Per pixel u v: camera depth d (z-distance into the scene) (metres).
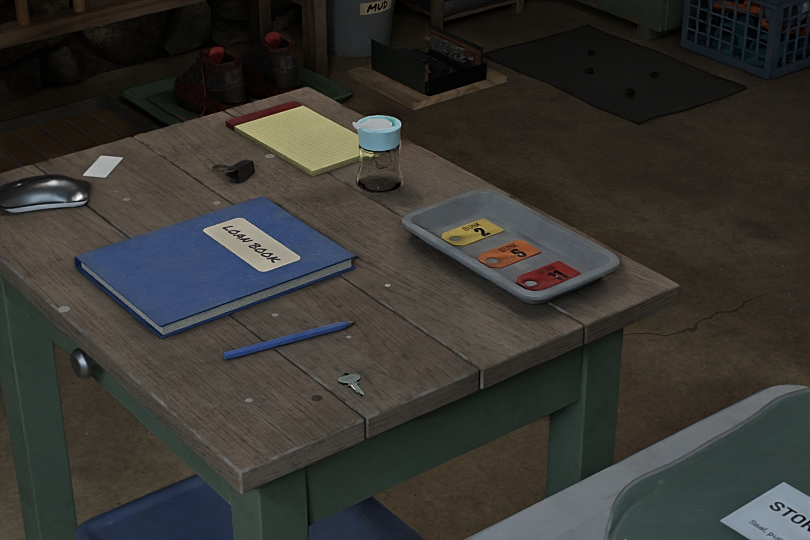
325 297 1.648
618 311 1.622
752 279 3.228
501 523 1.342
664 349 2.987
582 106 4.043
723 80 4.174
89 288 1.668
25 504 2.074
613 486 1.388
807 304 3.136
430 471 2.645
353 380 1.501
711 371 2.918
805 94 4.107
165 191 1.876
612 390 1.736
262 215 1.784
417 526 2.514
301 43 4.460
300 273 1.662
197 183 1.896
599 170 3.699
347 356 1.544
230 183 1.895
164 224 1.800
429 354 1.547
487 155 3.777
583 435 1.736
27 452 2.000
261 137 1.997
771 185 3.622
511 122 3.953
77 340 1.607
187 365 1.531
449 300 1.642
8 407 2.005
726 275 3.244
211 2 4.393
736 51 4.342
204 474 1.547
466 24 4.593
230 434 1.427
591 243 1.700
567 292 1.646
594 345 1.684
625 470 1.409
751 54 4.290
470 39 4.482
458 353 1.550
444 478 2.627
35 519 2.058
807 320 3.081
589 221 3.464
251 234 1.742
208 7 4.343
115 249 1.712
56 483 2.048
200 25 4.323
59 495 2.059
